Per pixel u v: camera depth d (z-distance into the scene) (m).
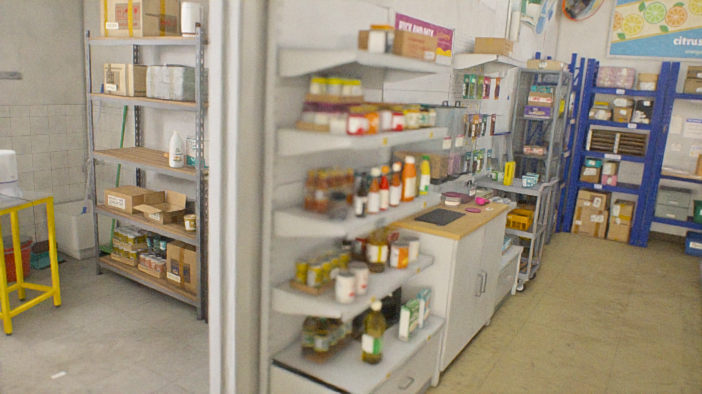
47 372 2.605
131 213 3.637
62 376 2.582
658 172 5.332
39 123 4.085
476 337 3.293
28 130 4.021
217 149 1.928
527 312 3.711
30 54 3.940
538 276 4.457
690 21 5.333
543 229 4.162
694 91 5.078
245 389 2.150
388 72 2.595
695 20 5.307
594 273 4.611
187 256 3.354
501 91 4.534
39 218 4.215
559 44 6.104
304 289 2.081
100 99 3.537
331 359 2.187
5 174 2.899
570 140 5.670
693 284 4.461
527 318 3.613
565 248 5.317
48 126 4.151
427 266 2.569
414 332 2.436
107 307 3.377
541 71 4.675
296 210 2.065
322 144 1.868
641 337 3.405
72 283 3.710
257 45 1.889
